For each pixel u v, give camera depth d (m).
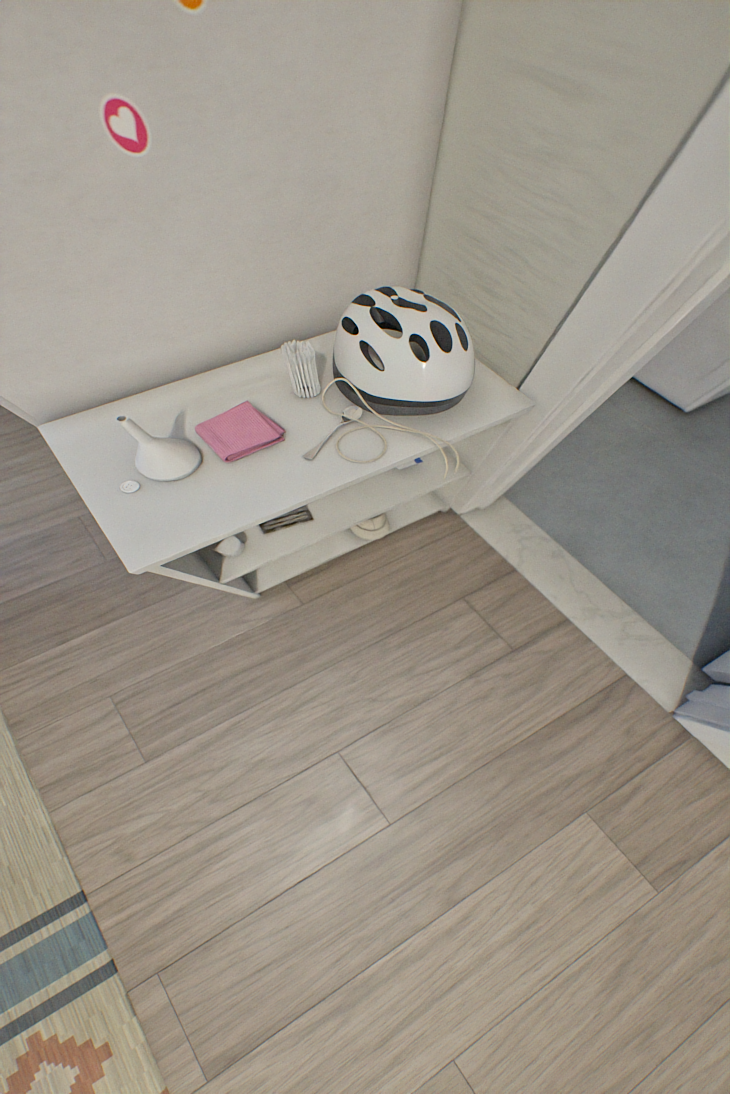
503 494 0.925
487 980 0.570
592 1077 0.532
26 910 0.588
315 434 0.437
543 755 0.695
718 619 0.807
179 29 0.235
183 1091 0.518
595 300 0.339
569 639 0.783
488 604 0.810
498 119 0.317
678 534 0.889
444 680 0.745
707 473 0.963
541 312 0.401
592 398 0.465
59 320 0.354
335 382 0.467
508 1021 0.553
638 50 0.234
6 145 0.245
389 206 0.400
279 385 0.467
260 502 0.398
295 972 0.569
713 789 0.678
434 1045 0.541
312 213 0.371
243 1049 0.536
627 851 0.639
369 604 0.804
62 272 0.321
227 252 0.367
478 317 0.473
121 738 0.691
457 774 0.679
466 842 0.639
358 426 0.443
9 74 0.222
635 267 0.299
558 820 0.654
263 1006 0.554
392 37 0.282
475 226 0.396
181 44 0.241
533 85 0.285
